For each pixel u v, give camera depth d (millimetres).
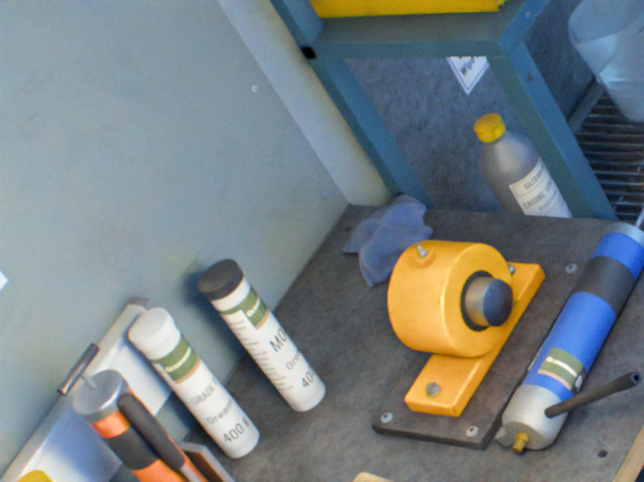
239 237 2388
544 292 2218
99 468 2168
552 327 2170
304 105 2525
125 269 2224
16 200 2070
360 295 2399
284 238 2460
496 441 2086
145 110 2228
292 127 2454
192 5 2278
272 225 2438
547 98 2307
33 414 2117
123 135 2202
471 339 2114
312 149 2491
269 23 2452
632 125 2840
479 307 2083
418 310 2088
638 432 2004
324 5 2423
